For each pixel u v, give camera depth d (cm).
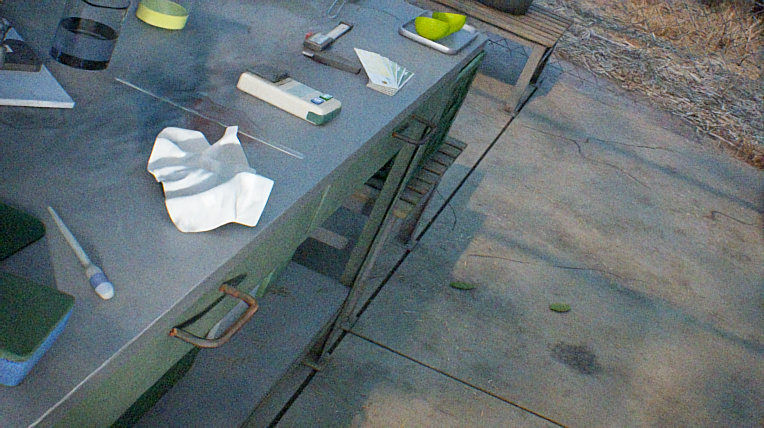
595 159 426.8
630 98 502.0
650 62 597.3
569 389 267.2
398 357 253.8
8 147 113.6
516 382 261.8
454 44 204.0
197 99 141.3
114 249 103.3
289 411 222.2
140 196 113.9
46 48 139.2
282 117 145.6
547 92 485.2
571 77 520.2
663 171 442.4
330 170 135.9
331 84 163.3
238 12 178.3
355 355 248.4
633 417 265.9
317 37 174.2
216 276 108.1
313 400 228.2
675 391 284.5
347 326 257.2
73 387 84.2
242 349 202.9
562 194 381.5
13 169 110.0
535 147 415.2
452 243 317.0
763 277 377.0
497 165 384.8
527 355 274.9
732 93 598.6
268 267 140.2
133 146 123.4
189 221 111.7
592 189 396.1
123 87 136.7
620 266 343.6
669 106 531.3
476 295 293.8
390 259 295.2
